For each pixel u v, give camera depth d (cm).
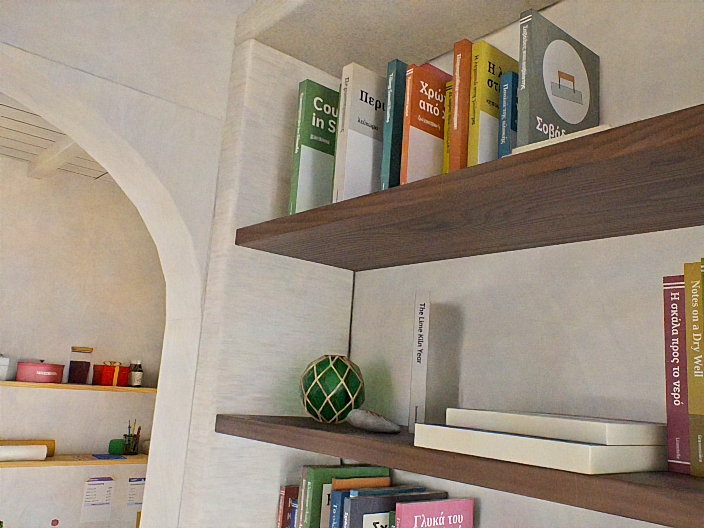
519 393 98.1
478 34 115.5
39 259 320.5
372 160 103.3
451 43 119.0
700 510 50.3
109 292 340.9
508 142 89.0
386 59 126.4
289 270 121.4
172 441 116.5
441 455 70.4
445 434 70.3
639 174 65.3
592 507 56.8
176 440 115.4
